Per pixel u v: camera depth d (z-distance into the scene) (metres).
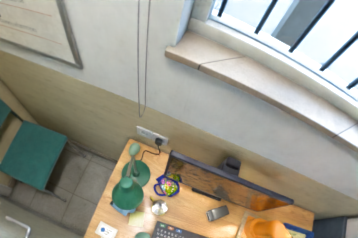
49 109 1.205
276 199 0.811
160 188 1.098
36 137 1.284
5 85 1.075
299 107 0.576
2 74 0.943
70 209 1.606
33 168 1.219
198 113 0.771
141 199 0.794
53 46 0.614
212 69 0.533
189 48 0.537
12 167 1.173
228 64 0.554
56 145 1.312
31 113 1.414
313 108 0.593
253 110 0.659
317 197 1.118
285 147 0.787
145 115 0.902
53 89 0.934
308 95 0.605
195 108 0.748
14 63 0.799
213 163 1.146
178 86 0.666
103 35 0.540
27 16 0.499
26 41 0.616
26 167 1.206
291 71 0.579
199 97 0.686
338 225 1.263
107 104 0.914
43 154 1.267
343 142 0.609
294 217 1.317
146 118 0.924
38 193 1.559
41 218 1.337
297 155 0.808
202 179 0.871
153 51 0.555
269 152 0.859
